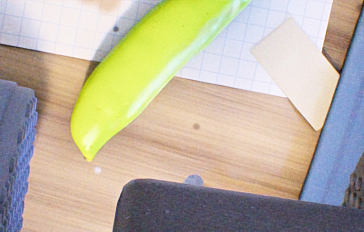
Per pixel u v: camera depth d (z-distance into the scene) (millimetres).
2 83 169
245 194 106
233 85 251
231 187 258
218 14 235
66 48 246
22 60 247
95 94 238
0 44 245
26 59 247
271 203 106
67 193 255
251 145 256
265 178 258
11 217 164
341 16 251
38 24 244
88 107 239
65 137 252
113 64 237
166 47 235
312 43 251
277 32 249
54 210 255
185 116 253
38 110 250
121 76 236
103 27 246
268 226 102
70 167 253
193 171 256
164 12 235
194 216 101
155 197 103
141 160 255
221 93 253
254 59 251
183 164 256
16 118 161
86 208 256
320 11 249
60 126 251
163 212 101
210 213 102
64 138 252
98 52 247
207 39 238
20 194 178
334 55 253
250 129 255
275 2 248
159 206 102
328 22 251
